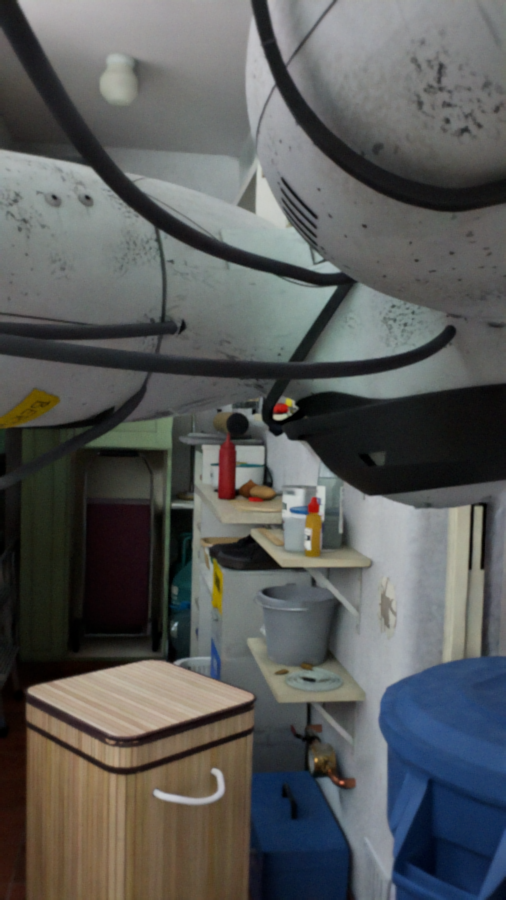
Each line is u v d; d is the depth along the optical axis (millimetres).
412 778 1170
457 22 142
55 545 3823
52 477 3815
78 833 1541
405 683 1441
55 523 3818
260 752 2348
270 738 2350
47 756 1614
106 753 1470
